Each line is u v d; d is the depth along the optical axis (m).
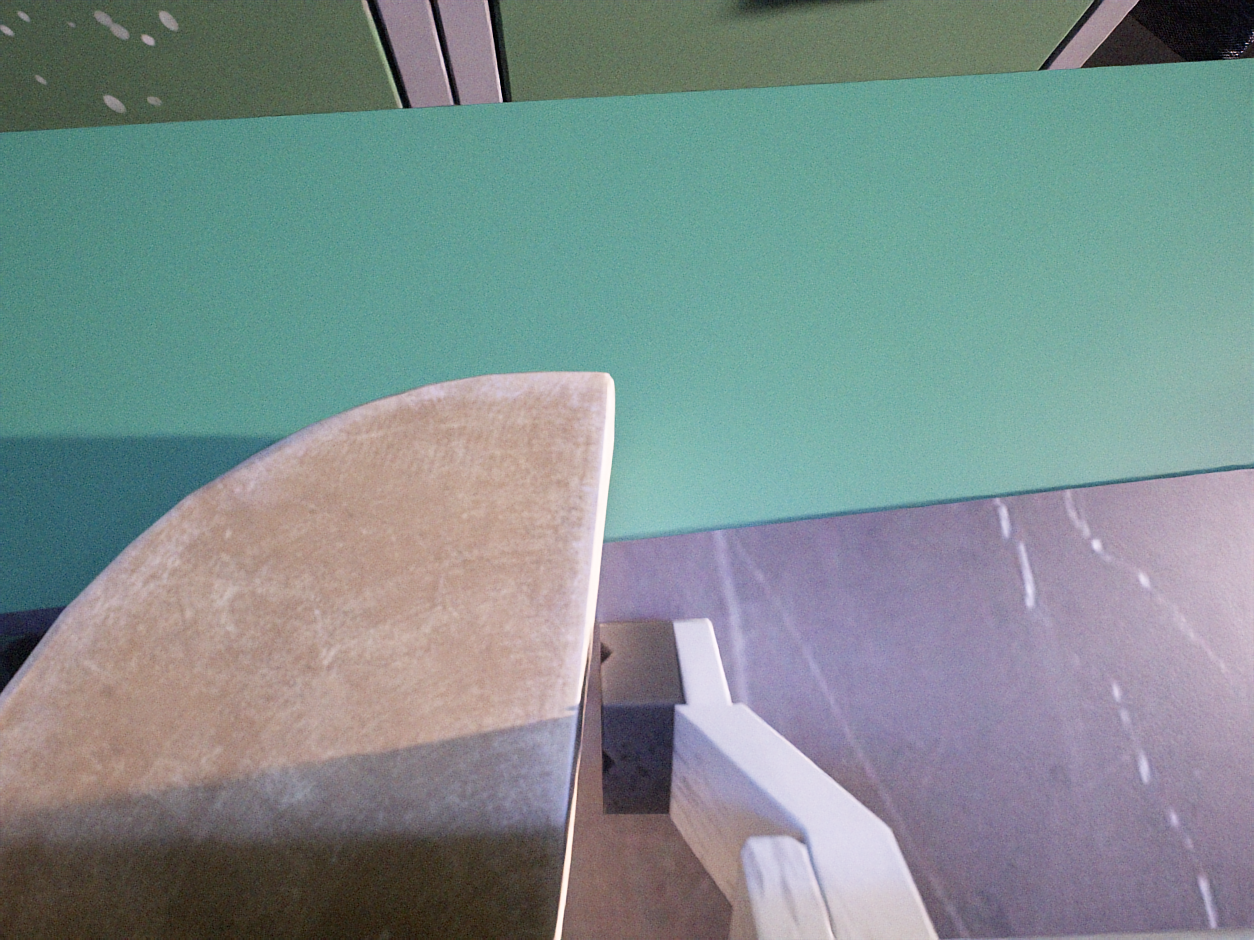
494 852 0.072
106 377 0.115
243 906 0.070
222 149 0.127
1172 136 0.141
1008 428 0.123
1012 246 0.132
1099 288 0.131
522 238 0.126
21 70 0.253
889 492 0.118
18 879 0.070
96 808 0.072
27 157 0.124
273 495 0.083
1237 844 0.105
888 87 0.140
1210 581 0.115
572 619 0.079
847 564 0.112
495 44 0.286
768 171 0.133
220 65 0.262
